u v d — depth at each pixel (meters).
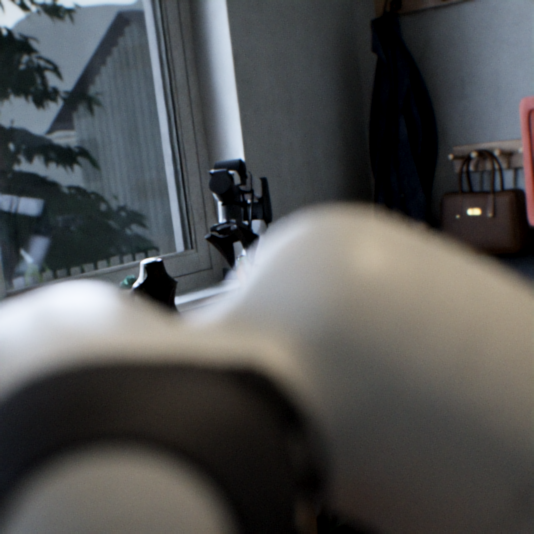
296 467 0.346
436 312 0.374
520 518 0.384
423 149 3.814
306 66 3.741
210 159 3.644
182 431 0.315
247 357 0.344
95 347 0.351
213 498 0.315
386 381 0.370
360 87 3.952
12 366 0.354
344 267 0.375
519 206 3.528
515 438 0.376
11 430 0.312
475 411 0.373
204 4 3.521
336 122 3.863
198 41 3.571
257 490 0.324
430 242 0.397
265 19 3.591
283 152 3.673
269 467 0.329
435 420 0.372
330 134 3.842
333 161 3.858
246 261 2.826
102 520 0.303
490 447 0.375
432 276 0.381
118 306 0.403
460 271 0.389
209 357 0.342
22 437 0.310
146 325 0.377
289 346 0.371
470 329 0.376
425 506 0.387
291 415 0.345
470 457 0.376
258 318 0.383
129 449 0.308
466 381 0.372
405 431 0.373
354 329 0.368
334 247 0.381
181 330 0.384
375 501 0.391
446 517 0.388
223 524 0.316
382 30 3.759
